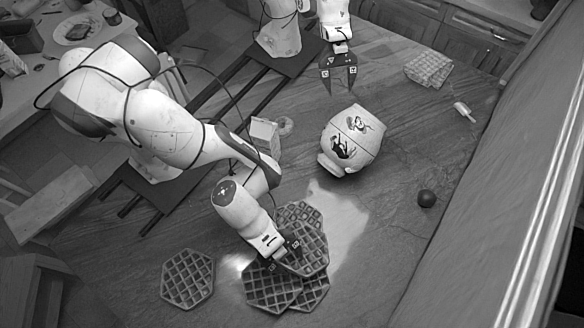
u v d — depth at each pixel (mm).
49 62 1613
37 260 1439
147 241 1069
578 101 453
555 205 374
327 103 1347
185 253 1035
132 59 570
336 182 1167
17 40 1549
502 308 338
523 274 338
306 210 1078
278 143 1137
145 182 1149
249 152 737
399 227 1082
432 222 1088
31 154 2213
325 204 1126
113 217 1112
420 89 1379
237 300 976
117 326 1675
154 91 574
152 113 552
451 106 1332
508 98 1182
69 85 539
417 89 1379
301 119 1308
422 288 825
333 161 1089
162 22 2544
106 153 2208
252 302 924
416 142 1247
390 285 991
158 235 1079
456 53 1836
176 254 1029
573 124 432
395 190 1149
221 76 1435
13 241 1906
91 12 1808
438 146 1237
